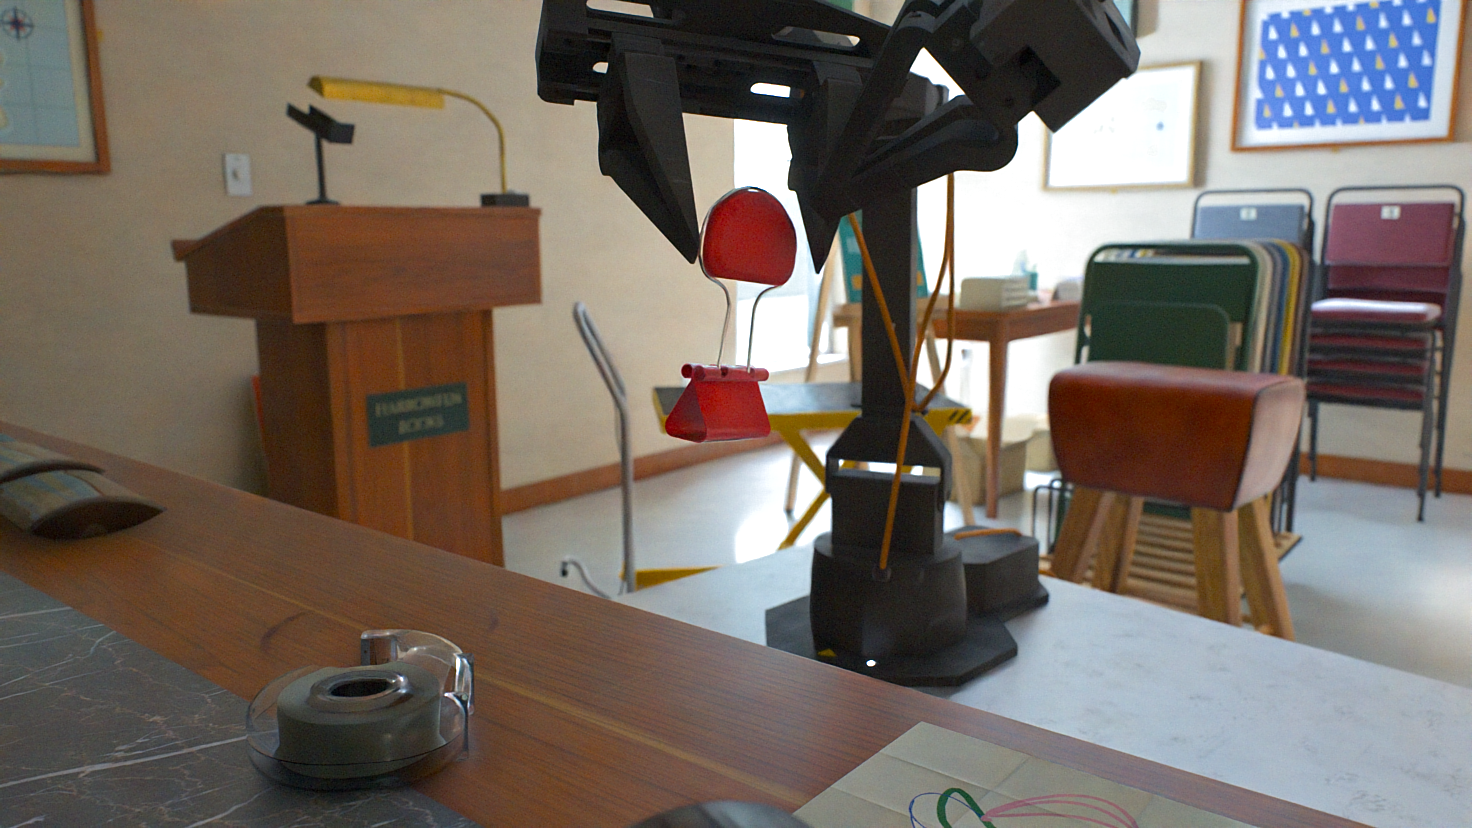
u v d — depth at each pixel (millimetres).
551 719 425
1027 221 5161
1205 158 4628
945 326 3911
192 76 2978
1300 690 812
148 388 2970
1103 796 365
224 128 3059
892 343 821
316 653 492
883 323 863
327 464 2184
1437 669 2576
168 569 615
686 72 460
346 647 499
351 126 1998
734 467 4762
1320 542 3597
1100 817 352
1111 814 354
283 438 2280
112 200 2852
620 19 433
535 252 2428
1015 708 784
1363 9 4190
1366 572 3288
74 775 379
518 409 3992
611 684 457
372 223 2105
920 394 2671
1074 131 4952
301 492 2264
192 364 3055
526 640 506
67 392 2815
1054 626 943
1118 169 4852
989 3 296
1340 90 4274
